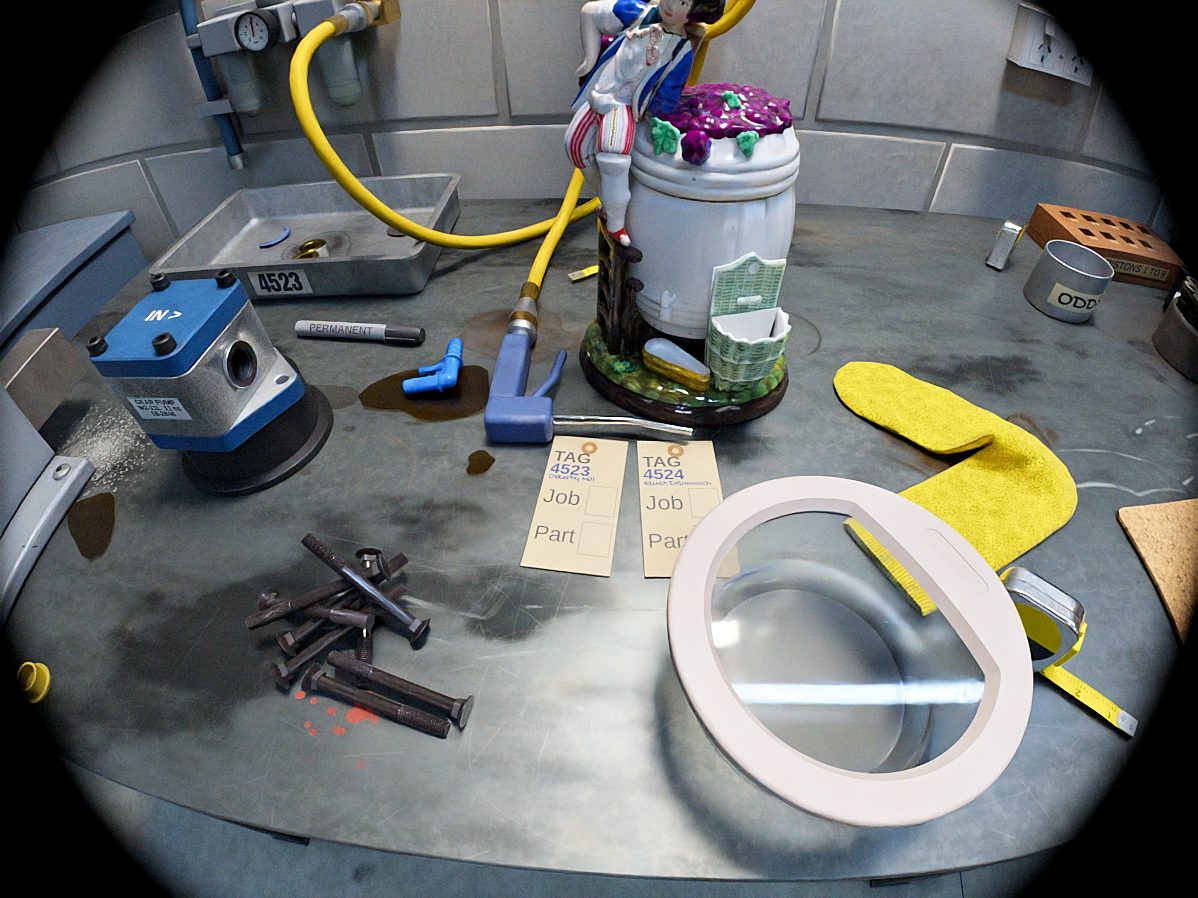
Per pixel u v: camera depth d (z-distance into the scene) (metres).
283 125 0.705
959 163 0.682
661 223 0.360
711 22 0.294
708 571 0.257
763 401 0.442
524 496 0.397
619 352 0.462
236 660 0.314
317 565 0.360
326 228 0.710
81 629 0.323
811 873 0.236
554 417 0.426
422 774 0.272
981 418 0.428
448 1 0.593
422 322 0.553
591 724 0.290
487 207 0.739
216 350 0.341
